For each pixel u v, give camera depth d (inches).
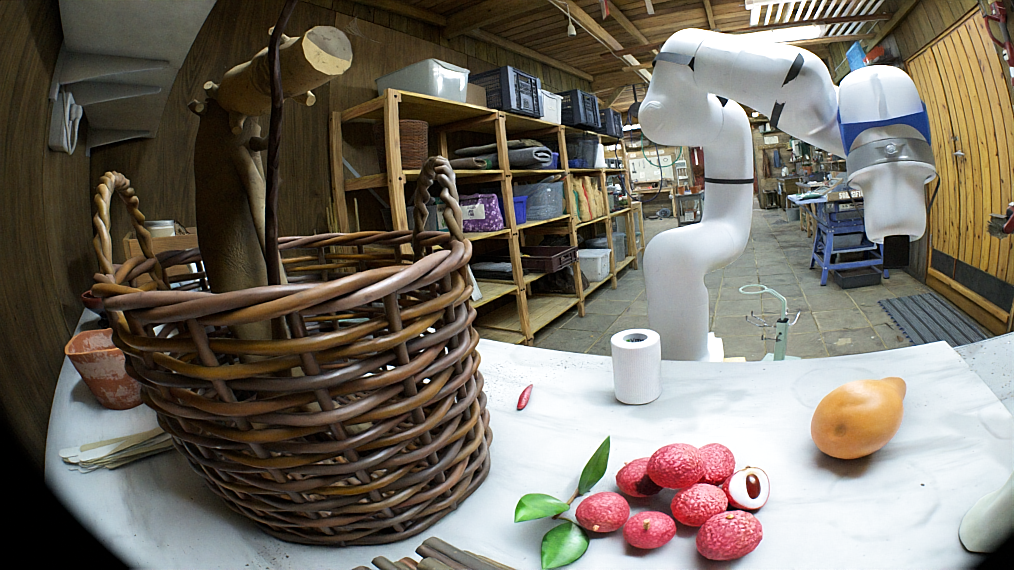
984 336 34.09
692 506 4.67
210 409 3.22
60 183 12.18
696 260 16.40
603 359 15.37
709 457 6.26
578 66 178.57
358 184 62.93
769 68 11.09
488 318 94.54
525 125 103.59
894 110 7.64
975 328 38.31
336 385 4.60
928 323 50.13
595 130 150.02
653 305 17.12
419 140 64.34
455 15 98.12
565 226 113.29
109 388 5.04
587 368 14.60
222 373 3.47
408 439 5.37
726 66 12.77
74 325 9.30
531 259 92.80
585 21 87.88
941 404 5.19
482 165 75.17
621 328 94.87
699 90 15.42
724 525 3.70
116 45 12.36
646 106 16.69
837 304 79.58
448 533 4.86
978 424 3.35
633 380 11.09
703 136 16.69
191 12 13.57
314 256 12.90
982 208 45.11
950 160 58.71
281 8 56.18
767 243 175.86
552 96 106.34
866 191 8.36
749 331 78.14
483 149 91.35
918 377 7.14
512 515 5.72
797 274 114.66
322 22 65.47
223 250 7.93
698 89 15.35
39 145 7.67
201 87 43.03
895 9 67.72
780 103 11.30
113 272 4.20
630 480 6.14
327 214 58.59
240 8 48.03
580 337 91.57
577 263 108.53
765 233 204.12
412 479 5.18
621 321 100.38
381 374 5.34
